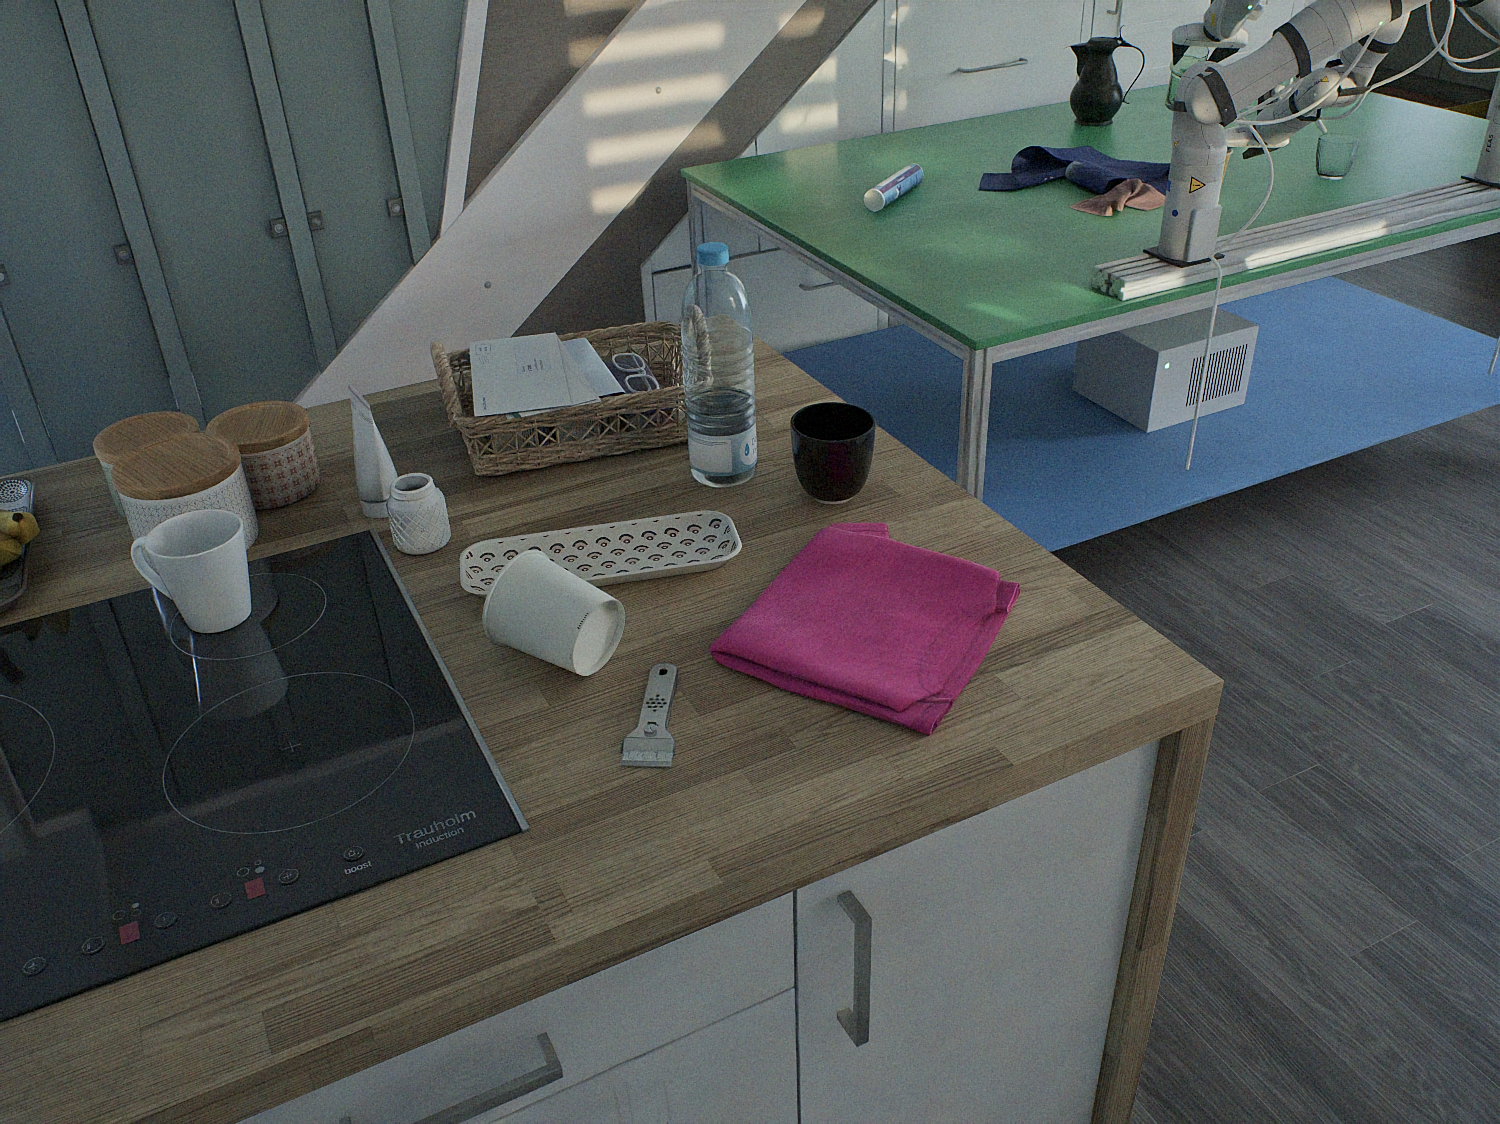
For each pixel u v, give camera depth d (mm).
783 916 1065
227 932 946
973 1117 1379
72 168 2608
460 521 1443
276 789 1075
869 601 1258
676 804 1049
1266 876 2145
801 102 3261
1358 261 2556
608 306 3289
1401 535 3013
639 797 1058
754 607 1260
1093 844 1231
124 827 1043
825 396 1682
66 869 1006
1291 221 2525
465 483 1517
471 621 1278
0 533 1348
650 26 2995
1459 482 3209
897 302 2380
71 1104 834
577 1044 1021
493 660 1222
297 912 962
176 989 909
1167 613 2783
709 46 3083
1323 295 3661
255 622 1282
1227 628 2730
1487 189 2650
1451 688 2539
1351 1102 1792
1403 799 2285
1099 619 1245
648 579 1326
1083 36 3559
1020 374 3286
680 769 1085
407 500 1352
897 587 1278
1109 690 1154
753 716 1140
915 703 1135
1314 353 3333
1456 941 2019
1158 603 2816
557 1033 1004
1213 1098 1805
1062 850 1211
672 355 1699
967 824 1122
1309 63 2156
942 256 2541
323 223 2874
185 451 1383
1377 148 3063
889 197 2787
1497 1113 1771
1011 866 1184
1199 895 2116
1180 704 1146
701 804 1048
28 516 1340
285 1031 876
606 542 1379
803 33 3181
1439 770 2344
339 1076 887
